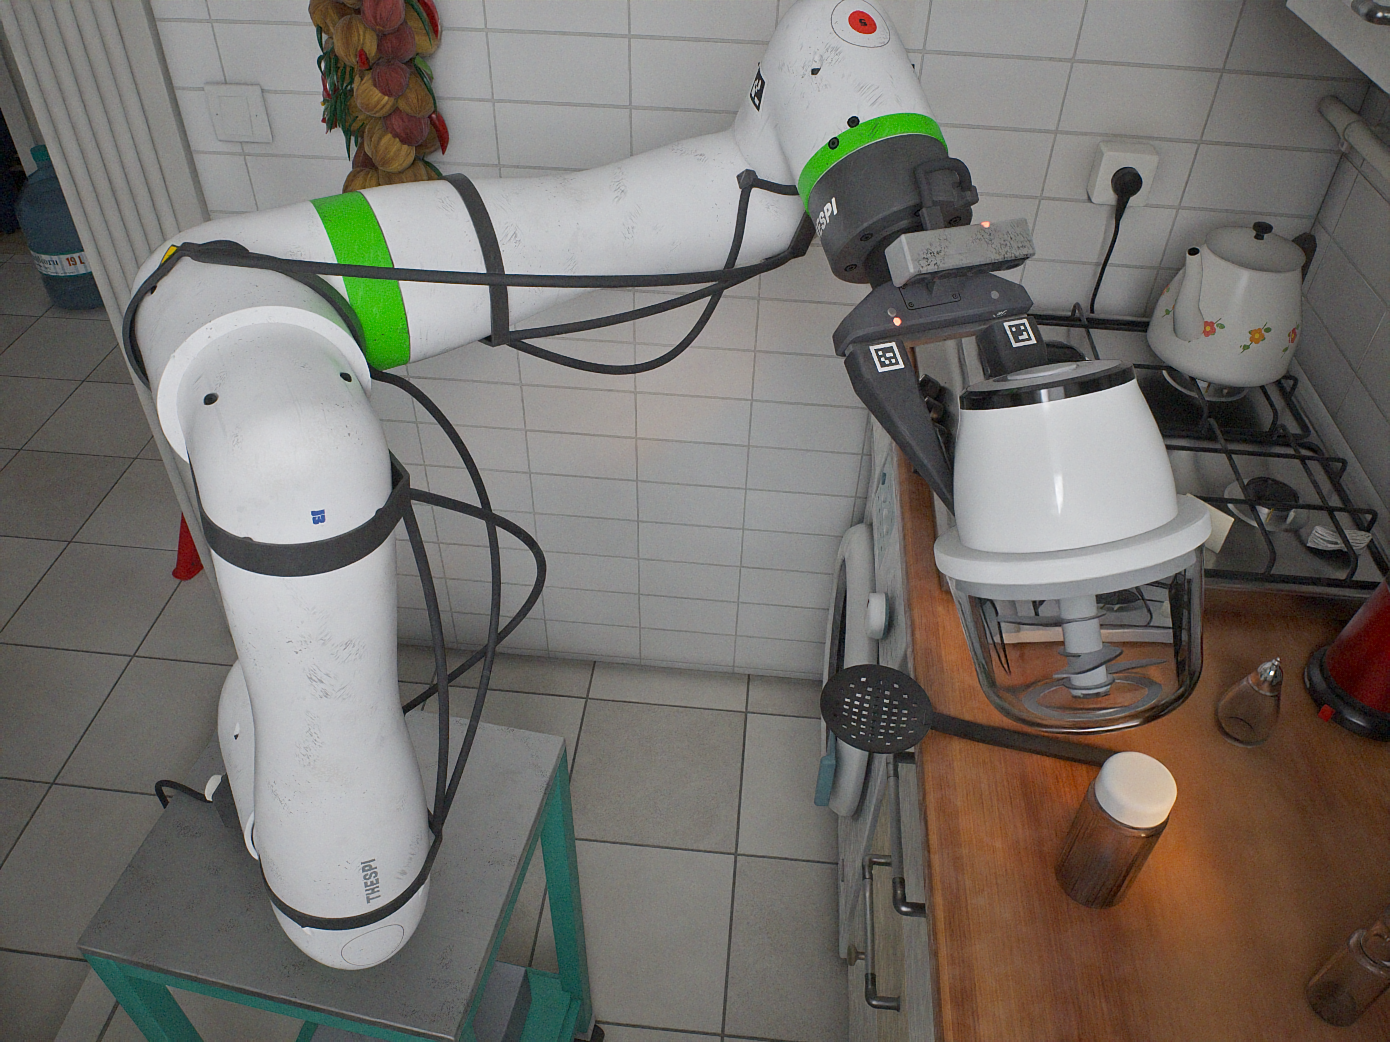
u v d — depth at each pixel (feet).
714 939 6.010
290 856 2.393
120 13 4.819
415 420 6.310
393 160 4.768
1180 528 1.821
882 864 4.230
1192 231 5.089
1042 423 1.839
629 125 5.025
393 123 4.696
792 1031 5.623
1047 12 4.519
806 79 2.322
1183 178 4.926
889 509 4.952
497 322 2.468
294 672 2.055
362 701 2.186
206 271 2.082
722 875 6.315
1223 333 4.383
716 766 6.905
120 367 10.294
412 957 3.244
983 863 3.108
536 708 7.236
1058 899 3.023
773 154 2.533
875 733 3.447
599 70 4.872
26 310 11.090
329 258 2.234
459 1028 3.094
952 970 2.860
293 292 2.073
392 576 2.098
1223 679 3.656
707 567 6.862
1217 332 4.393
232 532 1.853
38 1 4.813
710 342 5.763
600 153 5.129
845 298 5.512
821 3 2.334
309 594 1.934
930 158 2.246
